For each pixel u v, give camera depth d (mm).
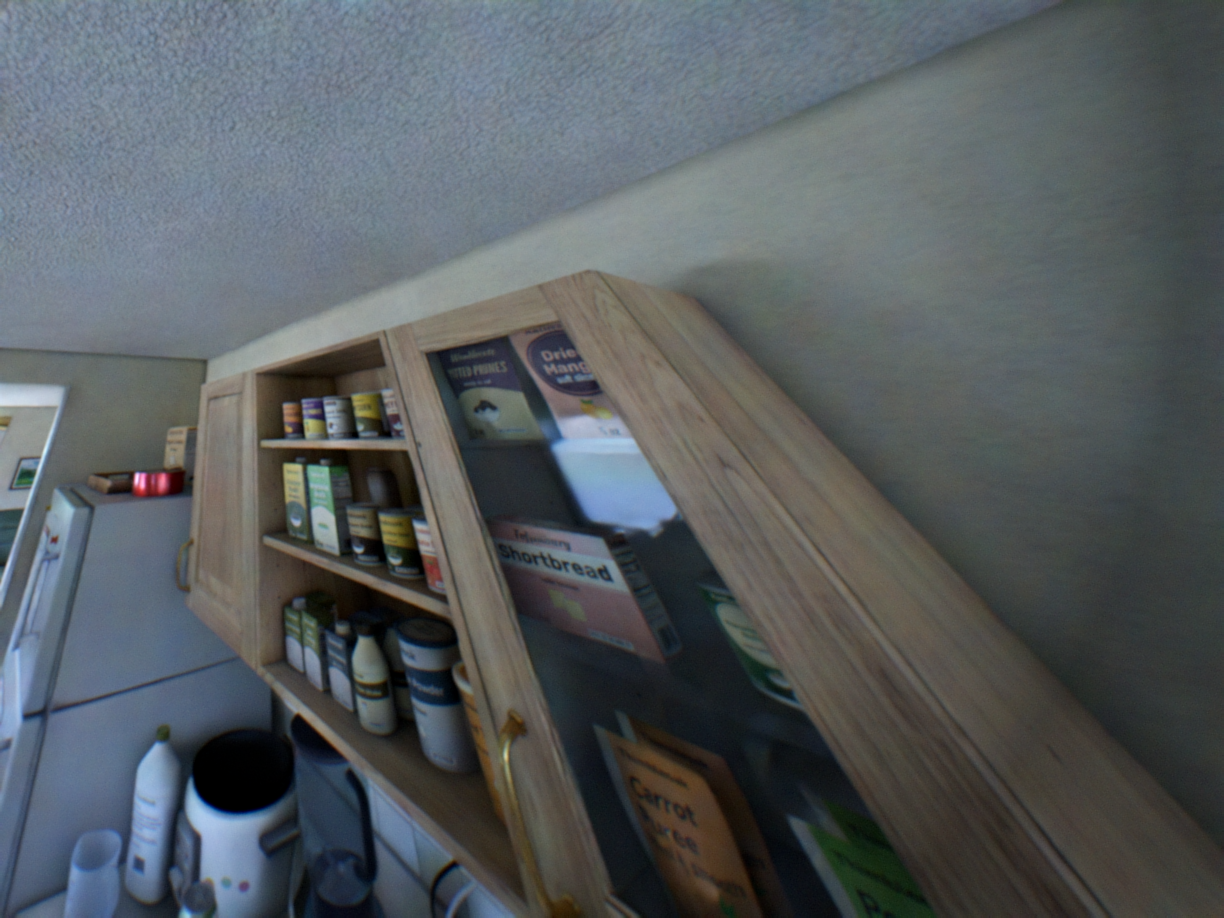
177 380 2266
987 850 228
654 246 704
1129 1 421
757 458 369
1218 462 329
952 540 409
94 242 947
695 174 687
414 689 582
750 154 636
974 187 462
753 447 380
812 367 518
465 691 517
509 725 415
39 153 648
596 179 758
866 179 530
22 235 906
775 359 546
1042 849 218
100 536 1134
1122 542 348
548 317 528
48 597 1034
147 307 1431
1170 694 319
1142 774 311
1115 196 396
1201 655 314
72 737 891
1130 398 363
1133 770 309
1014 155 447
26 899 750
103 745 903
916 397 450
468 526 528
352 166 701
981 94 478
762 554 326
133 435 1983
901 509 437
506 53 498
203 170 701
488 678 456
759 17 462
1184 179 373
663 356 431
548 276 844
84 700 932
